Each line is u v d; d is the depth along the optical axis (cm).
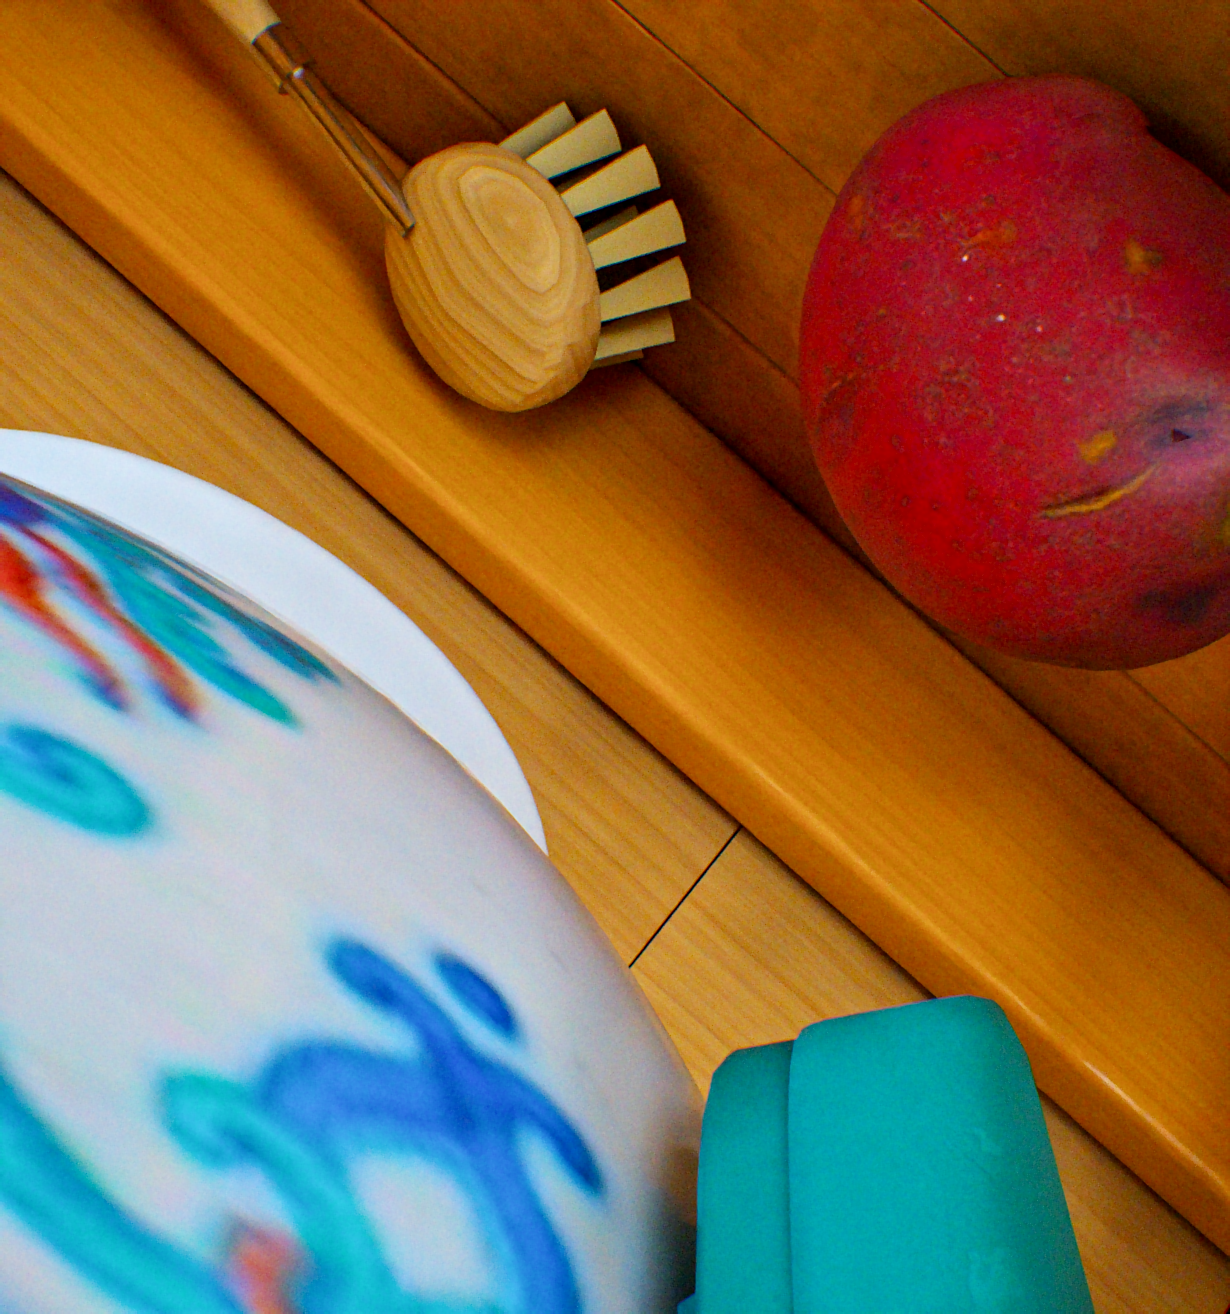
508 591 41.1
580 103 39.7
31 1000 6.3
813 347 32.2
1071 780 42.7
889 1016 7.6
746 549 42.4
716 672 41.0
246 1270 6.2
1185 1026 41.3
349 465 41.6
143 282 41.7
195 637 8.4
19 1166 6.0
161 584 8.8
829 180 37.4
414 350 41.6
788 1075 7.6
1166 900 42.3
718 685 40.9
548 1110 7.7
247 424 42.2
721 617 41.5
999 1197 6.9
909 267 30.5
